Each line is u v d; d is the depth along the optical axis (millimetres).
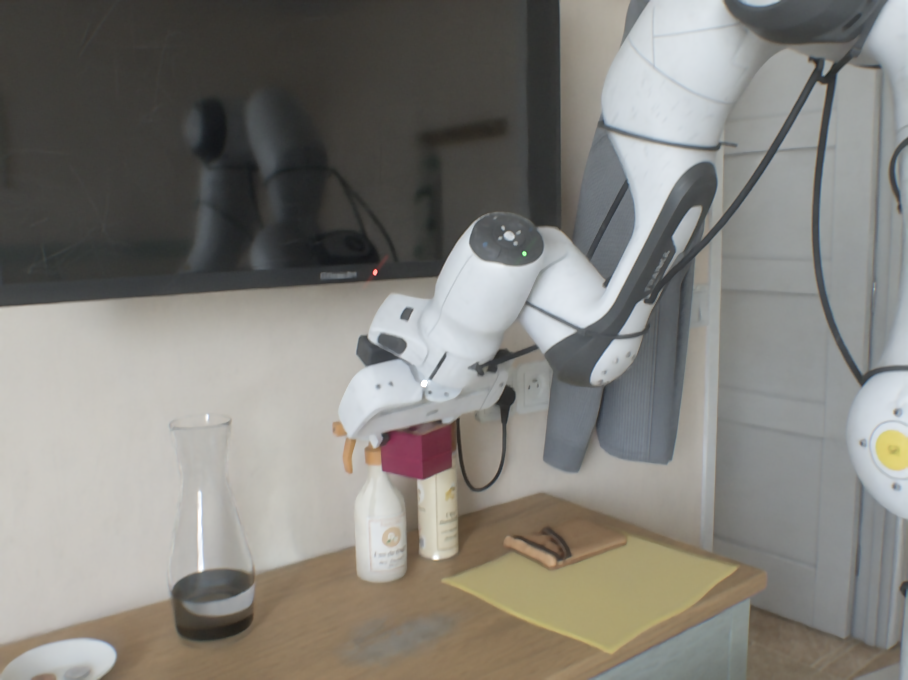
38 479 905
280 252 897
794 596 2525
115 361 945
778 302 2483
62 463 919
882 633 2356
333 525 1150
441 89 1006
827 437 2390
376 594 998
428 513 1091
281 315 1068
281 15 869
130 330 952
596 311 765
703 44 628
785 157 2415
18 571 901
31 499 902
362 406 843
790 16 512
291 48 880
